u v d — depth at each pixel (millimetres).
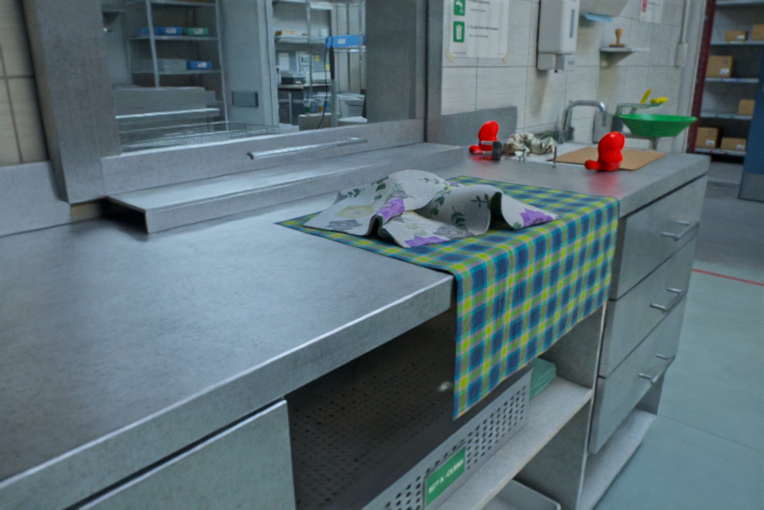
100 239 785
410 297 586
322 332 507
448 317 1396
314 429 852
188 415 410
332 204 955
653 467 1659
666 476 1620
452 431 843
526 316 792
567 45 1804
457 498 878
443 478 843
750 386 2067
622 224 1059
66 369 445
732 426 1839
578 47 2078
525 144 1510
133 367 449
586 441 1214
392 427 869
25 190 811
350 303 568
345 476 753
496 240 759
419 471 789
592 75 2218
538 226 820
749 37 6561
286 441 492
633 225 1084
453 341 1117
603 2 1894
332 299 578
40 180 824
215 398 425
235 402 440
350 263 682
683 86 3112
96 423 377
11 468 333
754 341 2404
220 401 429
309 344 490
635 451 1731
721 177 5906
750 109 6440
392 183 905
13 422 377
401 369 1019
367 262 685
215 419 429
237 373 440
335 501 709
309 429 852
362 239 772
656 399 1701
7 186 793
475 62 1611
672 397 2010
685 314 2677
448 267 655
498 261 702
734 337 2443
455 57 1536
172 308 559
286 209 938
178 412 403
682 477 1614
